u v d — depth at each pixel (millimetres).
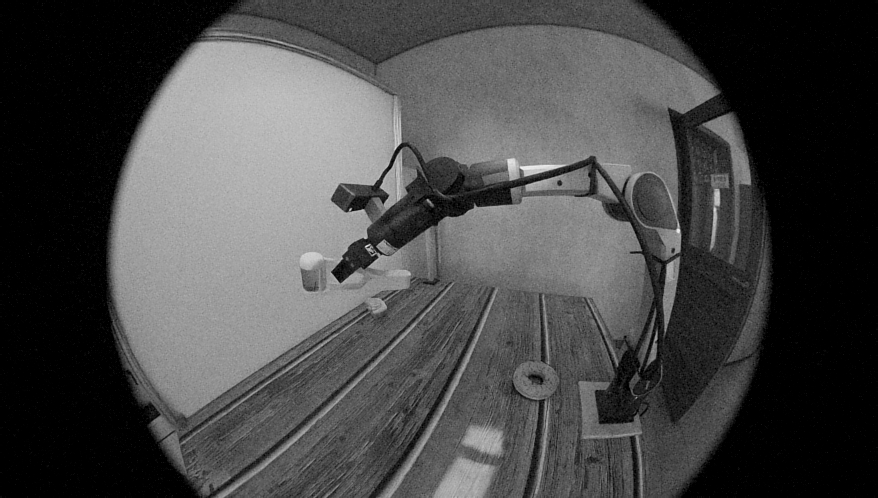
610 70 572
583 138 935
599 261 1147
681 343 591
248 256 350
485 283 1605
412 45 1071
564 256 1263
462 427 282
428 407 330
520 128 1107
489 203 223
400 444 248
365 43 927
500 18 656
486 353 477
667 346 753
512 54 868
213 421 138
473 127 1240
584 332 491
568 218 1174
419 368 439
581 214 1122
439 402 342
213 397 194
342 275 292
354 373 413
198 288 217
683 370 475
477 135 1252
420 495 156
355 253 216
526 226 1327
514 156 1200
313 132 454
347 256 218
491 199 215
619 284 1106
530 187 191
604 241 1092
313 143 467
